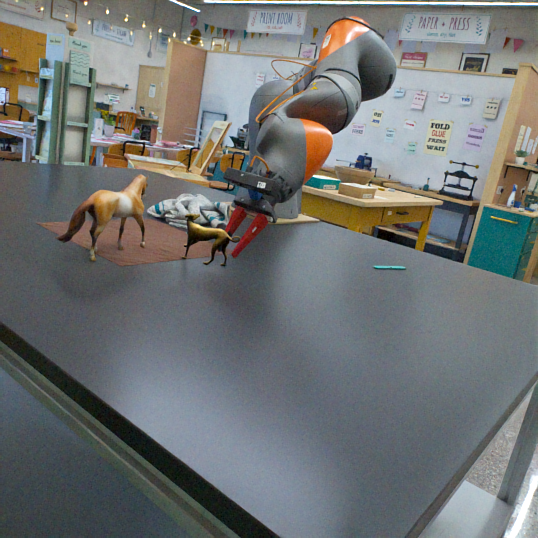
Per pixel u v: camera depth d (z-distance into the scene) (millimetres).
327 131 1144
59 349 607
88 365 584
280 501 426
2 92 7091
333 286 1076
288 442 508
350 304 977
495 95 5894
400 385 677
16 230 1059
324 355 727
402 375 708
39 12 10032
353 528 411
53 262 906
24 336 623
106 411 517
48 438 1404
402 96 6525
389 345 808
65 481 1261
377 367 719
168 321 745
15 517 1130
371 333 846
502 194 5622
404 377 703
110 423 515
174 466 457
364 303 999
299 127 1110
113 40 11439
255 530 402
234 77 8185
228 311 827
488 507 1453
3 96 7105
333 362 709
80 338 644
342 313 918
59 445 1384
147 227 1290
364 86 1351
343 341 790
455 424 603
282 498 429
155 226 1317
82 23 10791
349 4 9923
